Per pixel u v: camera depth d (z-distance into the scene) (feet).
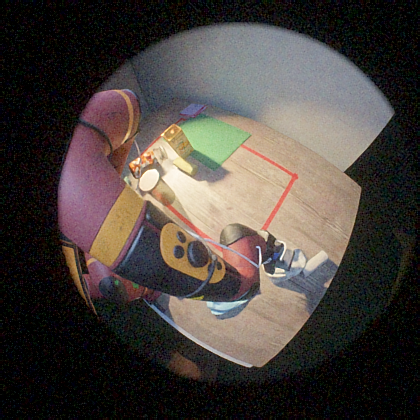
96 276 0.691
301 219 2.250
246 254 1.029
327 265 1.965
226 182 2.478
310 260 1.906
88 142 0.210
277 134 2.914
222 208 2.316
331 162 2.860
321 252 1.934
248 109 3.089
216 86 2.858
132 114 0.456
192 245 0.474
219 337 1.567
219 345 1.501
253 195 2.395
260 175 2.529
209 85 2.915
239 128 2.965
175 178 2.516
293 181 2.493
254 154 2.695
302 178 2.520
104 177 0.262
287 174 2.544
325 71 1.280
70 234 0.173
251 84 2.380
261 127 2.987
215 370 2.020
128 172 2.606
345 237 2.118
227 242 1.111
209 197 2.382
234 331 1.618
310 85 1.709
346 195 2.410
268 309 1.757
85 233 0.203
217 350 1.455
